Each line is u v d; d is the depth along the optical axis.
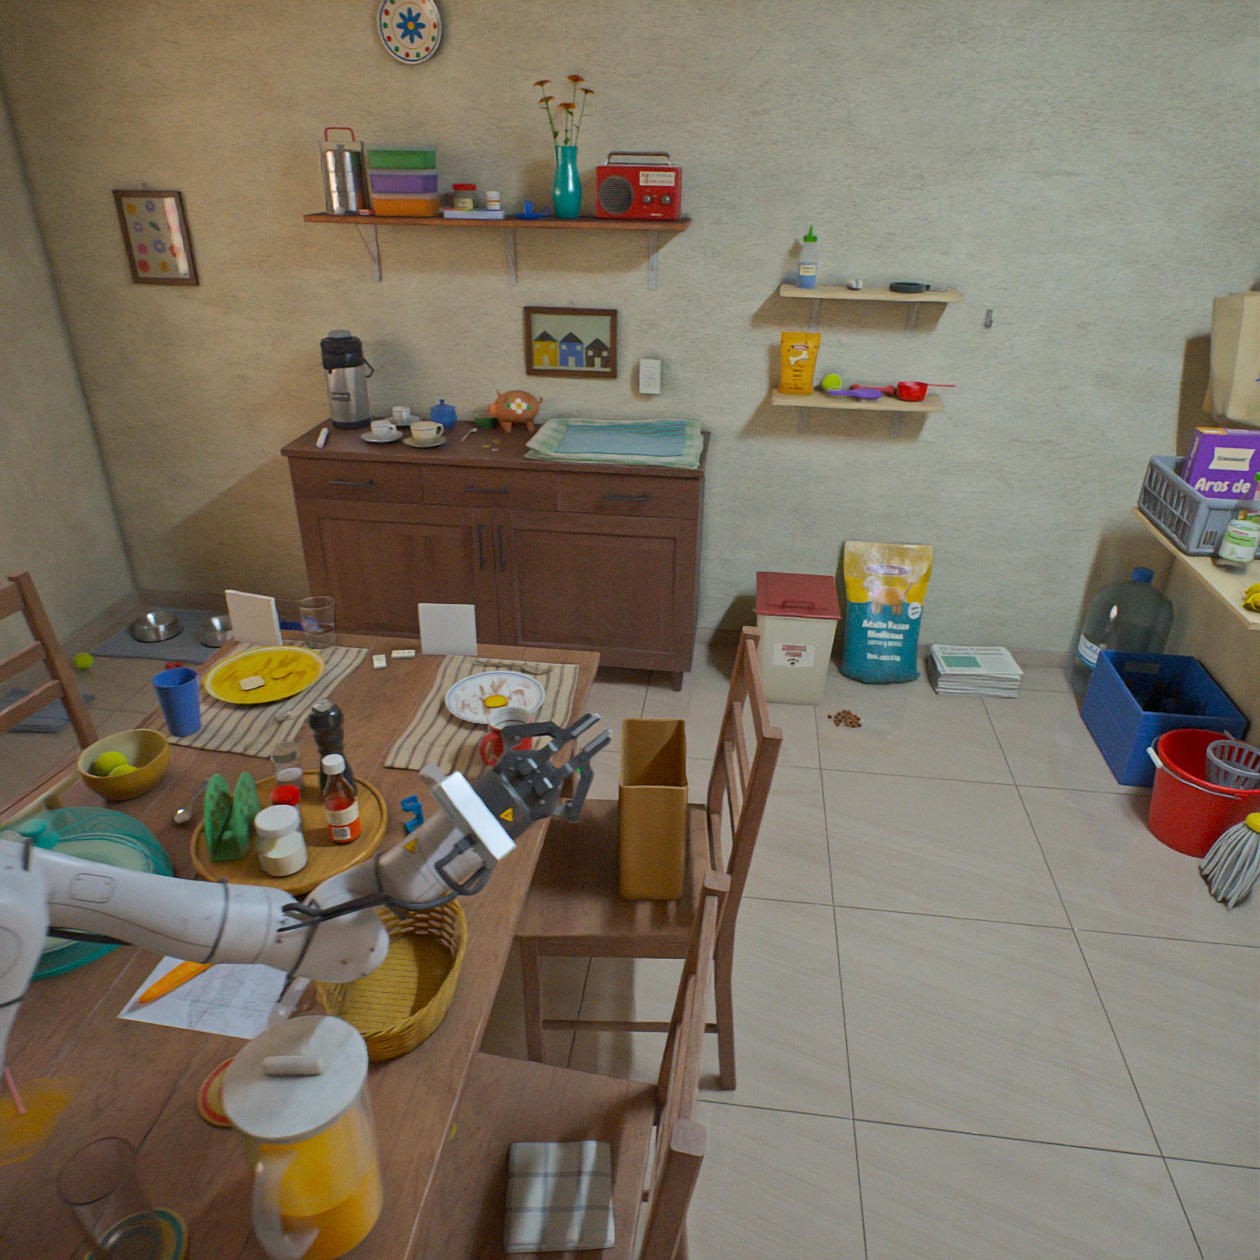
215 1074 1.122
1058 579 3.378
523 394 3.191
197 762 1.689
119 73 2.972
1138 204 2.791
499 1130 1.384
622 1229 1.259
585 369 3.224
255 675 1.952
